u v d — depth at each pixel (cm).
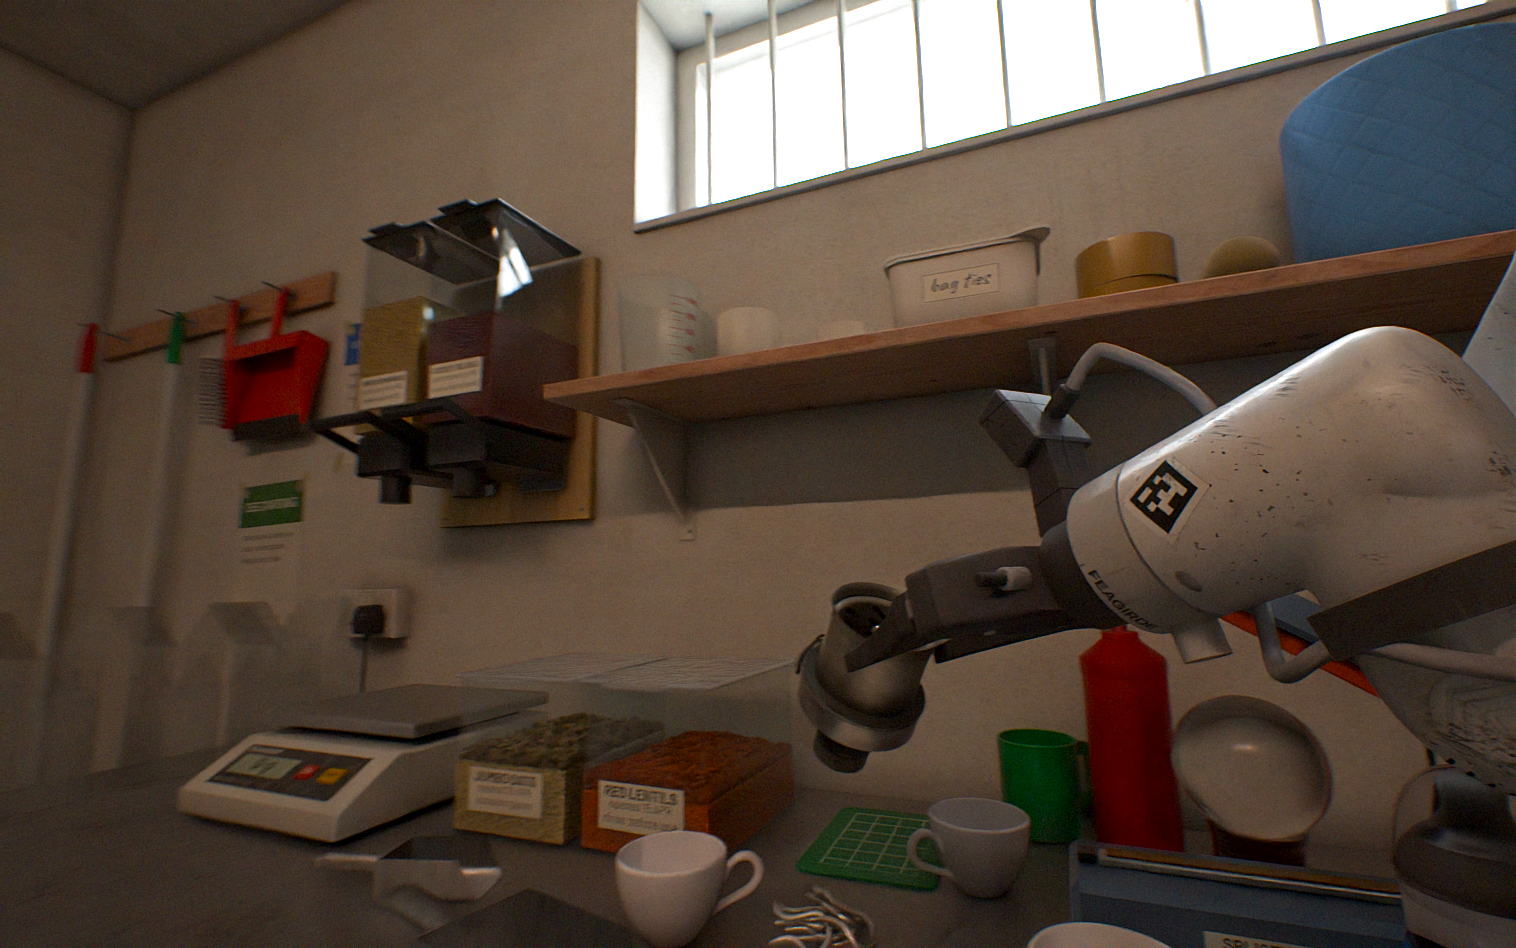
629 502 107.6
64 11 157.5
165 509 158.7
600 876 63.0
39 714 151.7
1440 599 19.9
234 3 156.3
